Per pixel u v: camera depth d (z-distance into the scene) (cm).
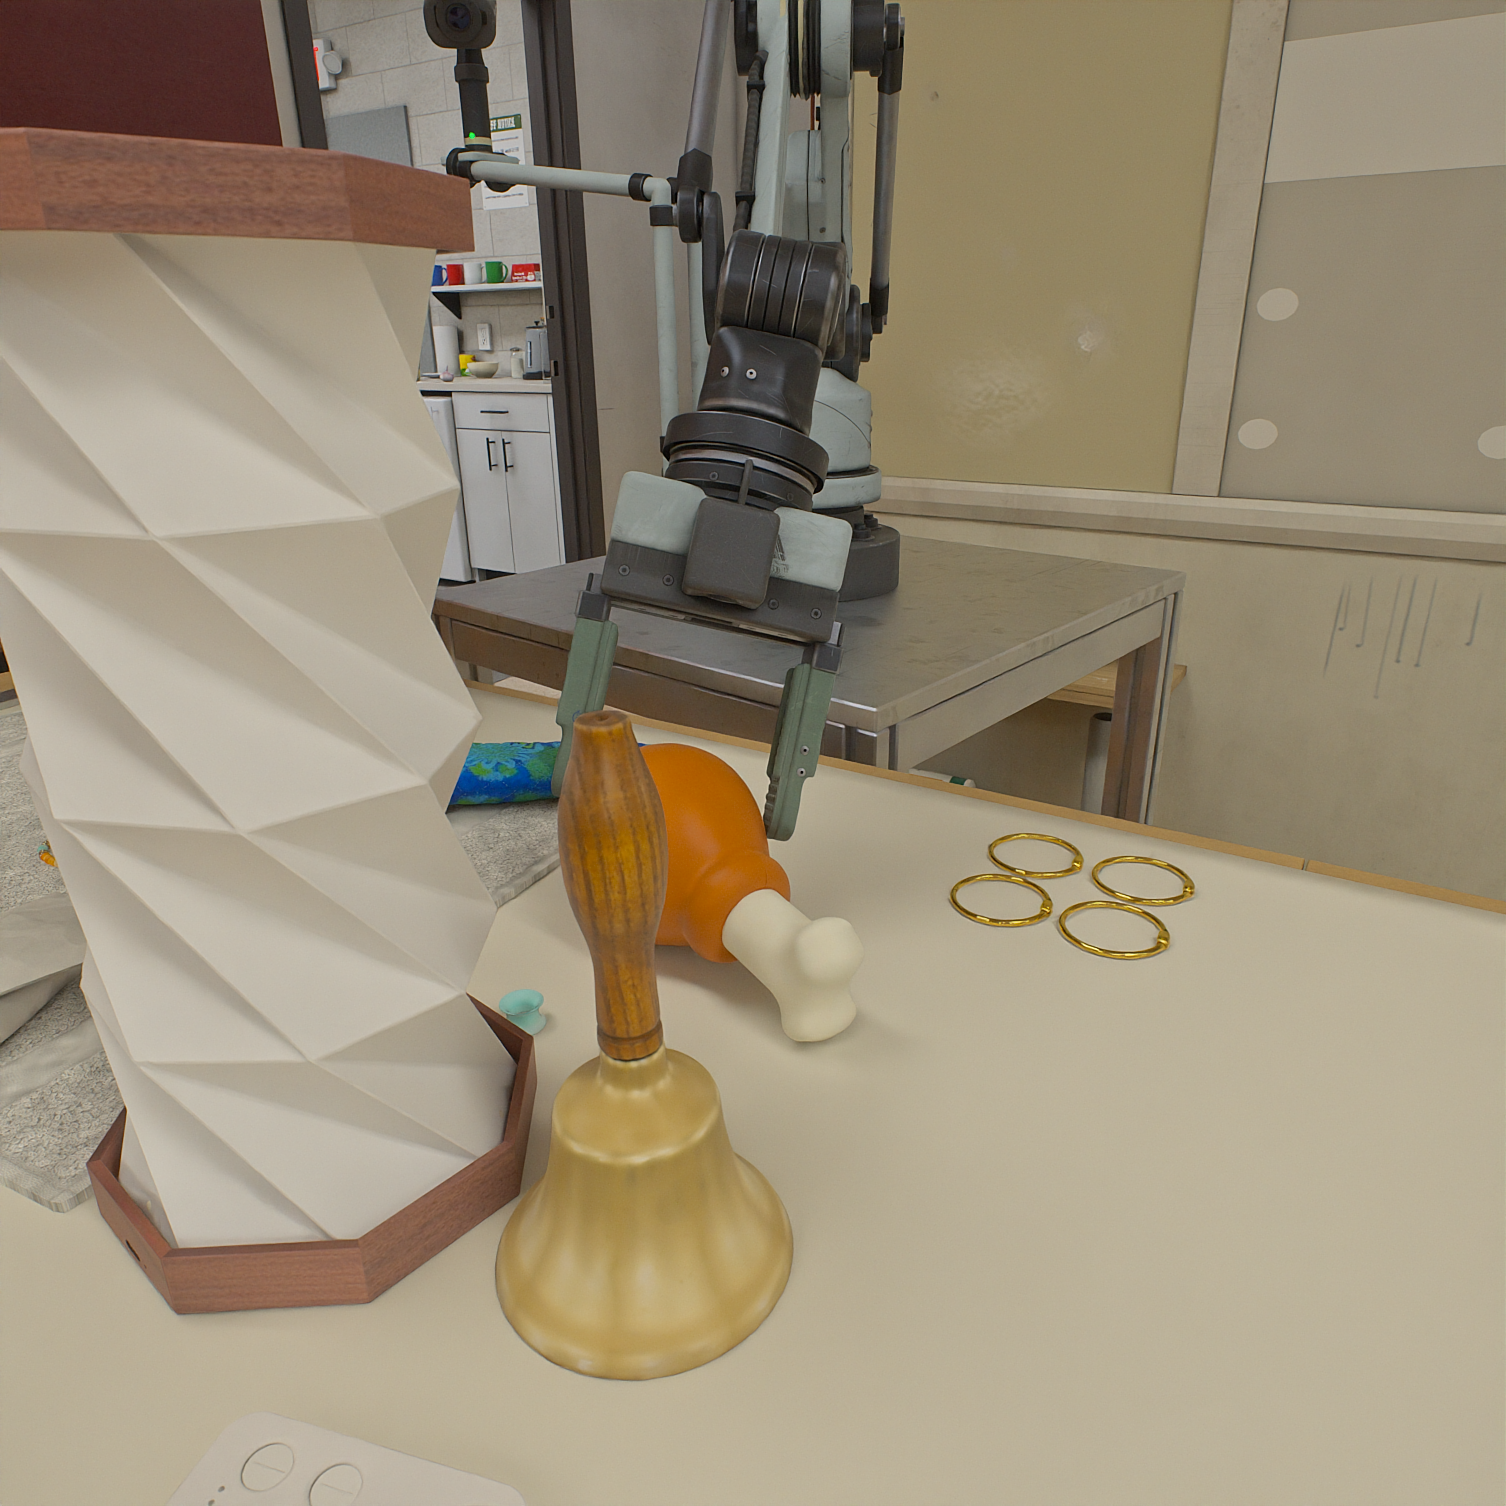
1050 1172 32.7
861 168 170.4
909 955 44.1
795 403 43.7
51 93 221.0
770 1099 36.0
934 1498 23.7
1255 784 168.0
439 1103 30.5
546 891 49.6
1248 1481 23.9
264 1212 28.6
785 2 63.7
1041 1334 27.5
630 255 377.1
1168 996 41.1
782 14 63.8
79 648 22.3
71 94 224.1
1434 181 133.1
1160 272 152.5
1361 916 46.4
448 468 26.5
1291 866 50.8
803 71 65.6
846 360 87.2
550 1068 37.7
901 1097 36.0
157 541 20.9
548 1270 27.6
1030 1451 24.6
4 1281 29.5
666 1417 25.5
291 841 24.7
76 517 21.1
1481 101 128.4
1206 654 165.7
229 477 21.7
